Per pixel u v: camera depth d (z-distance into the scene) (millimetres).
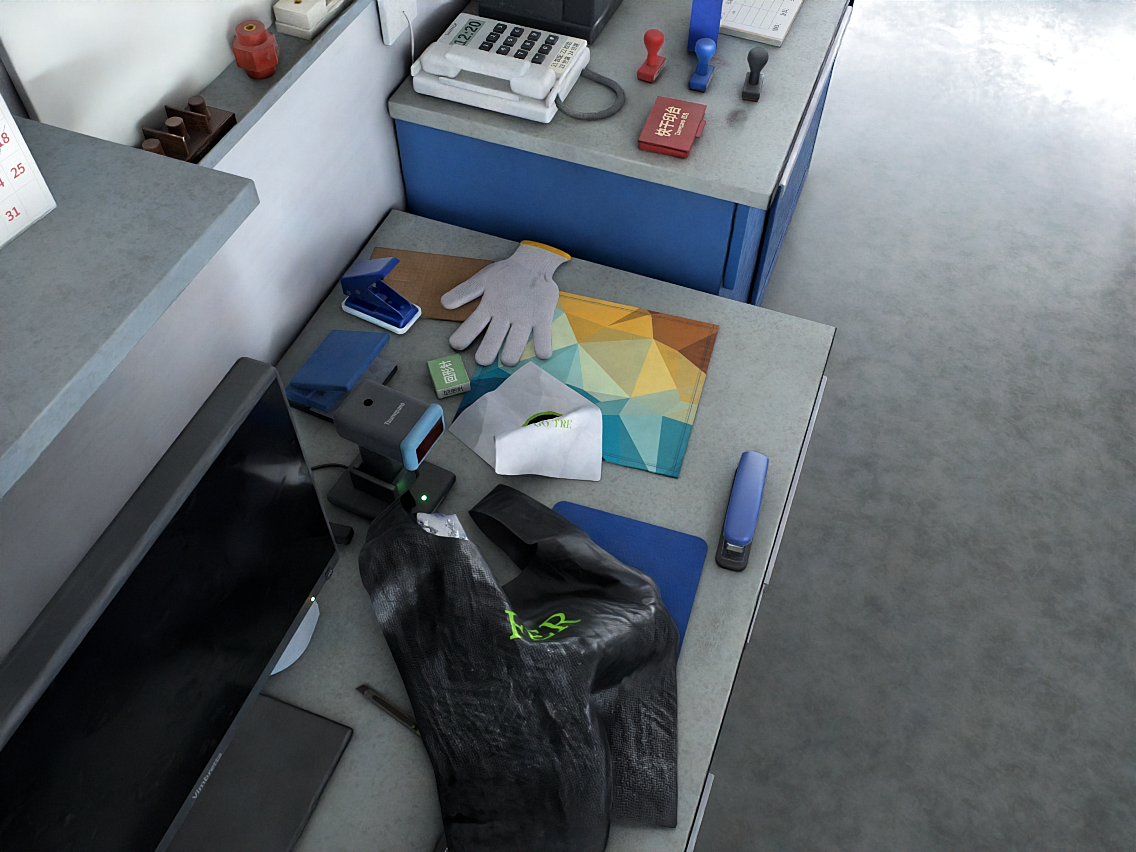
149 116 954
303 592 986
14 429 574
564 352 1352
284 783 982
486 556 1159
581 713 942
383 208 1519
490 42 1439
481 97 1384
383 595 988
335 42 1258
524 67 1359
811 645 1912
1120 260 2596
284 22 1073
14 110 825
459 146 1444
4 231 662
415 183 1532
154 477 742
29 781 659
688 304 1417
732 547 1127
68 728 683
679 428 1276
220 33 1017
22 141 648
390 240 1486
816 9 1587
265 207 1215
